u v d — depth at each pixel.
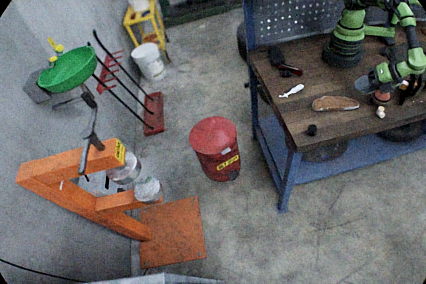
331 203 1.415
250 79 1.304
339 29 0.841
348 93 0.840
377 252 1.183
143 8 2.511
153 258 1.392
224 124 1.411
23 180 0.656
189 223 1.490
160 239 1.460
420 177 1.372
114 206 0.941
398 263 1.114
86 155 0.558
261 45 2.148
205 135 1.379
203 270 1.326
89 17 1.667
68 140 1.137
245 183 1.619
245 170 1.681
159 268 1.376
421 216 1.227
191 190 1.667
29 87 0.874
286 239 1.343
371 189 1.409
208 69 2.537
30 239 0.743
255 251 1.337
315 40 1.088
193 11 3.357
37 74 0.918
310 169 1.356
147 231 1.426
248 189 1.587
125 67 2.277
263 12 1.015
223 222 1.481
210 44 2.863
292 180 1.052
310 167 1.364
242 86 2.254
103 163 0.667
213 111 2.119
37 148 0.906
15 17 0.849
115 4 2.363
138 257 1.440
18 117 0.830
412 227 1.207
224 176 1.585
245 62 2.486
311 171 1.347
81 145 1.244
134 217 1.621
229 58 2.591
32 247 0.740
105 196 0.980
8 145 0.753
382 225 1.263
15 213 0.711
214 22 3.235
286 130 0.818
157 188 0.909
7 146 0.747
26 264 0.683
